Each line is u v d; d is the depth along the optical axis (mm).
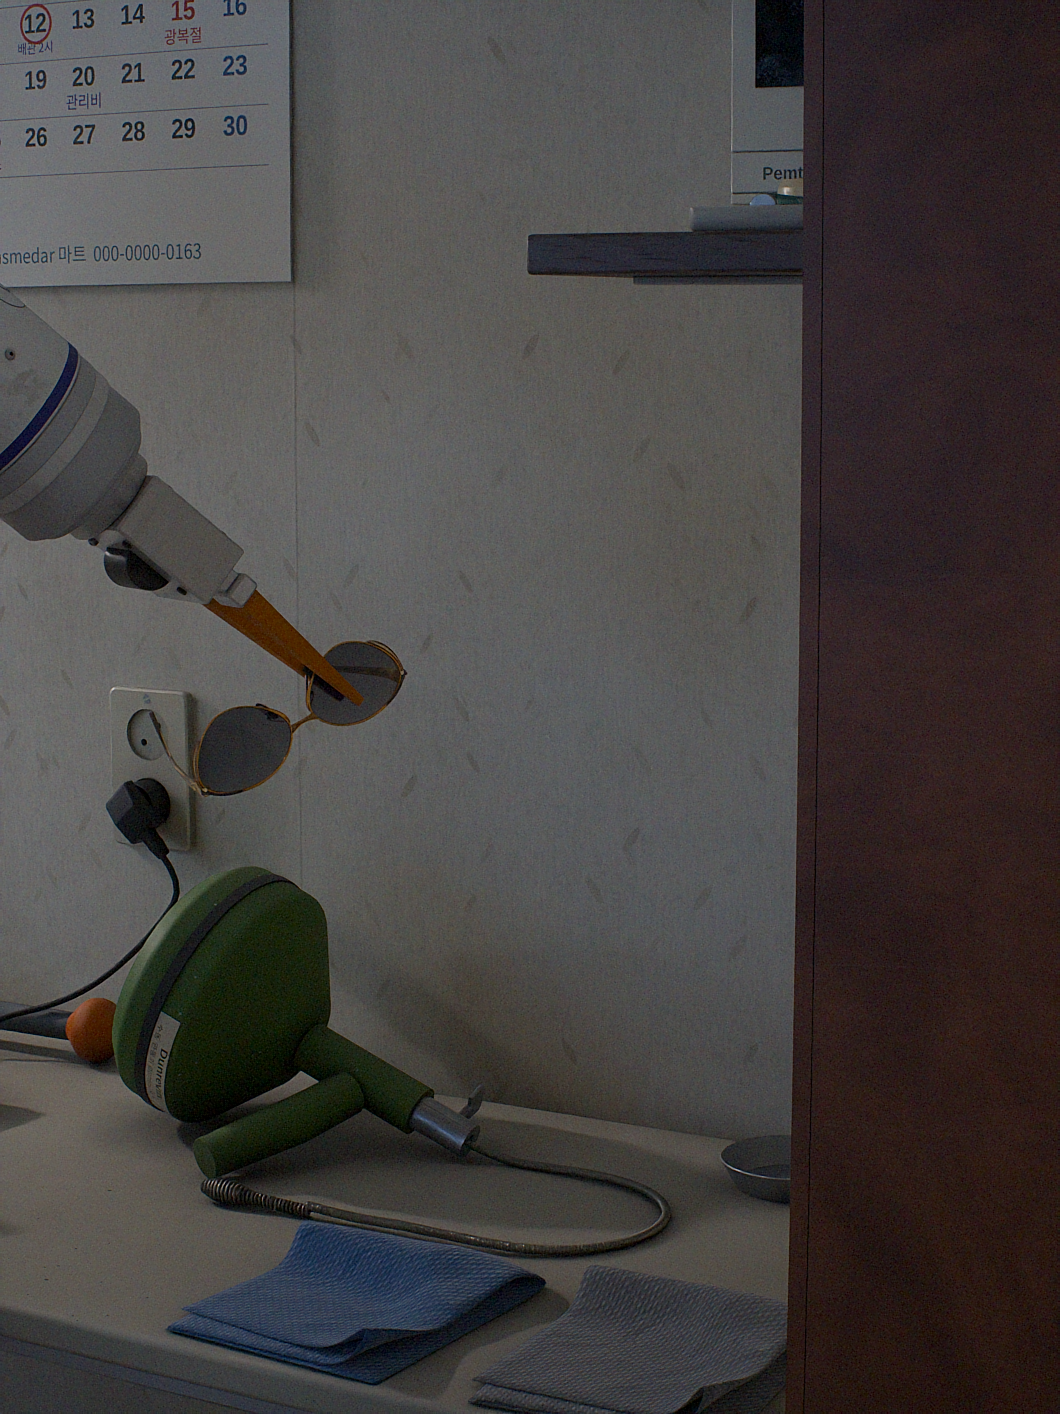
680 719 1773
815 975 1051
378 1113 1737
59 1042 2005
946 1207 1037
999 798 1005
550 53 1755
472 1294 1444
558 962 1843
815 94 1003
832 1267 1064
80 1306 1461
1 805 2070
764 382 1712
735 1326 1391
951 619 1005
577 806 1819
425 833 1882
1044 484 980
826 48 999
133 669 1989
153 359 1944
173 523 1451
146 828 1952
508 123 1777
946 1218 1037
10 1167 1705
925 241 990
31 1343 1459
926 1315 1047
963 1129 1029
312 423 1884
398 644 1872
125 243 1938
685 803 1779
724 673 1753
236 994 1719
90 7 1927
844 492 1019
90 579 1998
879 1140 1047
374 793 1898
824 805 1040
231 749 1525
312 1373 1369
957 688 1007
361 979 1925
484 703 1845
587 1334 1411
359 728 1897
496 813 1851
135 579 1460
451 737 1861
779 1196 1639
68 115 1949
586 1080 1844
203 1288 1491
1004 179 972
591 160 1751
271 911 1742
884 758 1025
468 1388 1351
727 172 1705
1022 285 974
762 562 1729
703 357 1730
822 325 1015
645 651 1779
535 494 1804
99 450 1408
